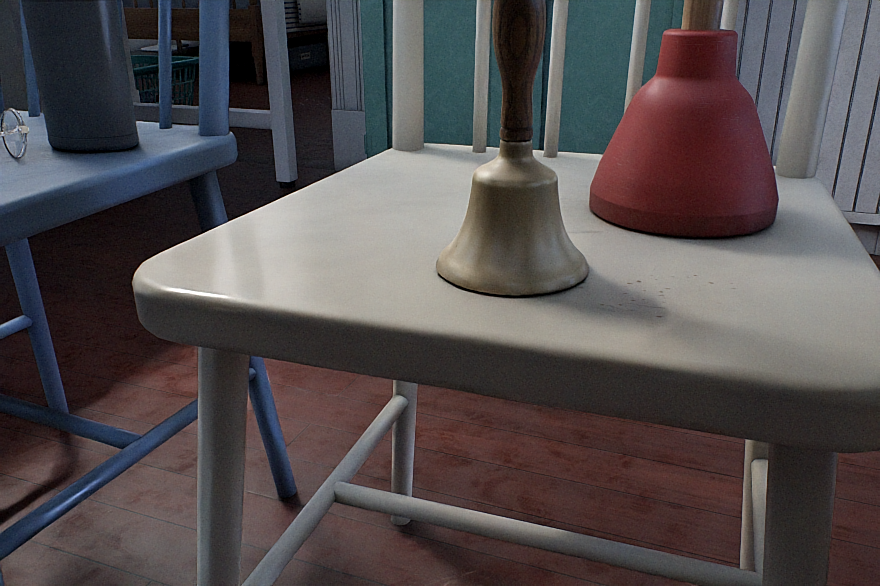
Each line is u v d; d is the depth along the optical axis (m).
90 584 0.821
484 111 0.686
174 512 0.930
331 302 0.379
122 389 1.208
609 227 0.488
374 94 1.928
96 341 1.367
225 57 0.761
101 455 1.042
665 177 0.463
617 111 1.735
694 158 0.458
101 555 0.862
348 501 0.664
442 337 0.350
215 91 0.763
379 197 0.557
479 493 0.961
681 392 0.319
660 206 0.465
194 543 0.879
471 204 0.402
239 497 0.484
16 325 0.995
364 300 0.382
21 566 0.847
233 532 0.489
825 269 0.417
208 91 0.761
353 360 0.369
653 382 0.321
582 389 0.333
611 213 0.490
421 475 0.996
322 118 3.469
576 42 1.714
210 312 0.388
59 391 1.080
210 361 0.445
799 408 0.304
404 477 0.870
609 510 0.929
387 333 0.358
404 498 0.652
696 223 0.461
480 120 0.687
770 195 0.475
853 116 1.655
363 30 1.878
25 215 0.566
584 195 0.559
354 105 2.437
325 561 0.851
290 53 5.040
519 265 0.387
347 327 0.364
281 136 2.276
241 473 0.480
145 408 1.154
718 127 0.457
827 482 0.350
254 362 0.873
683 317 0.360
